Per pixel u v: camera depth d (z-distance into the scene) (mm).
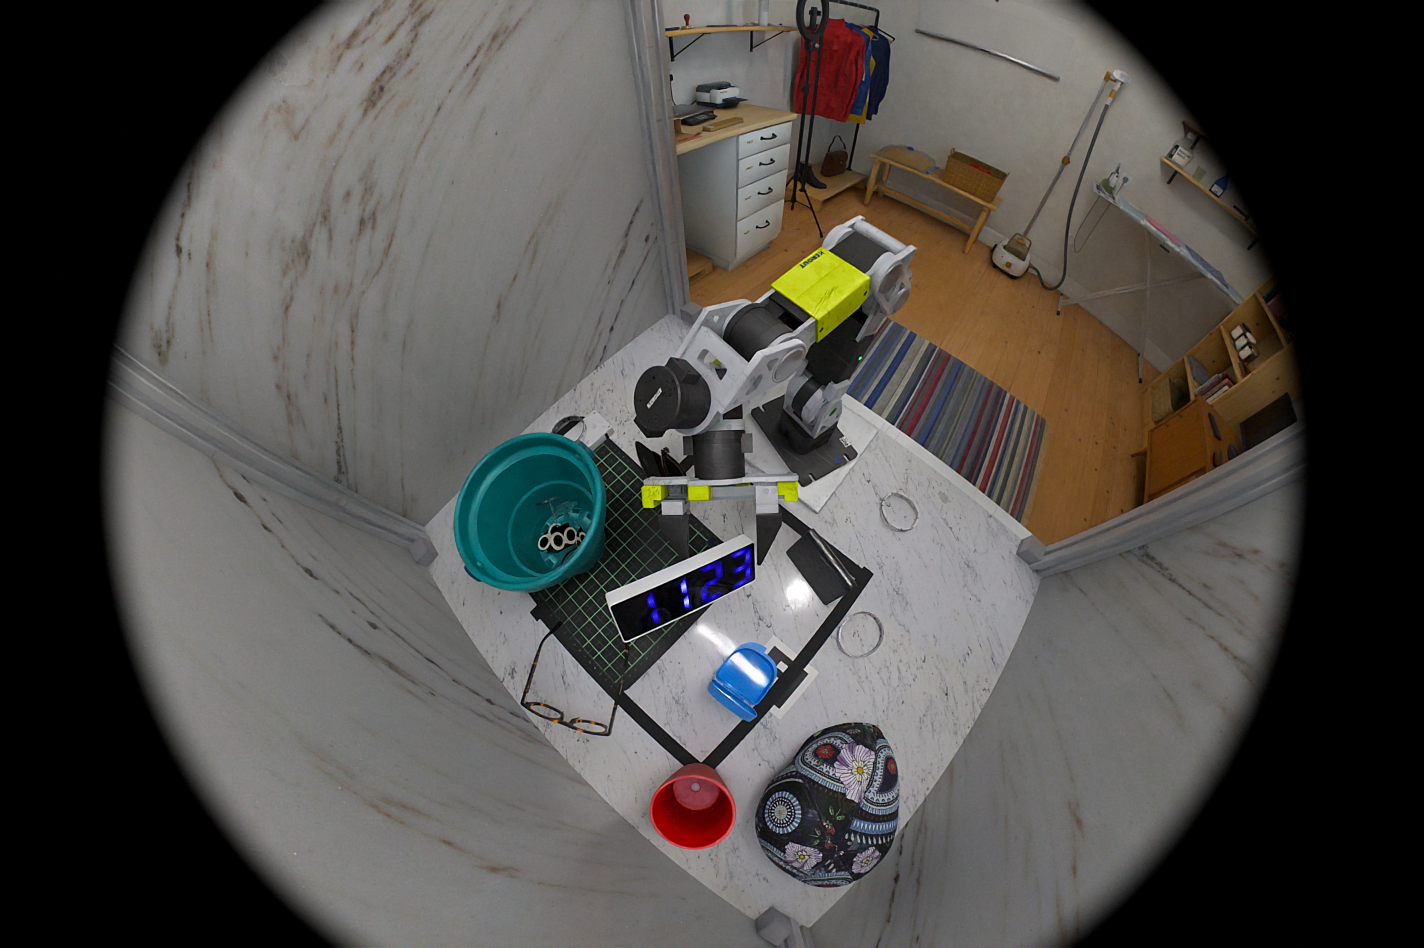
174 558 135
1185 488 257
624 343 798
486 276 457
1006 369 1709
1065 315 1944
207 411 217
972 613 520
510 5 212
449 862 175
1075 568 452
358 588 370
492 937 136
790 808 341
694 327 328
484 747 345
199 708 96
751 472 655
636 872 317
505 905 172
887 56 1524
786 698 490
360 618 334
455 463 619
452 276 416
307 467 372
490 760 333
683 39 1206
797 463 638
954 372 1697
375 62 172
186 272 145
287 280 244
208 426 213
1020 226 2002
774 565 582
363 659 290
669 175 539
